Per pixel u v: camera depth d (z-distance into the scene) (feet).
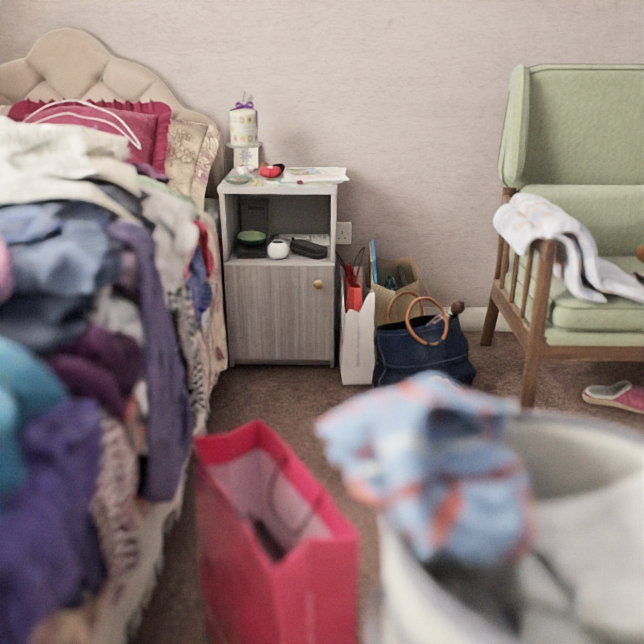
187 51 7.443
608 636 2.099
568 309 5.859
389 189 8.039
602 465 2.690
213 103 7.667
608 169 7.077
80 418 2.805
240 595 3.291
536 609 2.150
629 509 2.311
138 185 4.991
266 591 2.898
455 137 7.773
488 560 1.873
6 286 2.992
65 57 7.224
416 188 8.028
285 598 2.836
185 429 4.815
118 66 7.278
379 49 7.397
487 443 2.214
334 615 3.085
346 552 2.931
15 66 7.296
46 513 2.459
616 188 6.948
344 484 5.663
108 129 6.483
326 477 5.754
